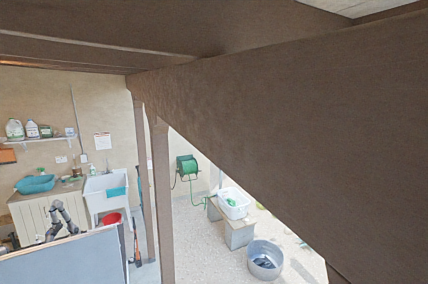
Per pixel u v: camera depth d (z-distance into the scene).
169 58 0.937
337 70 0.148
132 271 2.568
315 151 0.172
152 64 0.913
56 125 2.882
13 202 2.505
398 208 0.124
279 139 0.211
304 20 0.467
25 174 2.889
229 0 0.382
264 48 0.216
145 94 1.135
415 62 0.111
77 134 3.008
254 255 2.825
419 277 0.120
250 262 2.512
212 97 0.347
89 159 3.183
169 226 1.287
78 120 2.978
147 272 2.557
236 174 0.301
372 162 0.134
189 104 0.461
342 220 0.157
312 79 0.168
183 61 0.968
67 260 1.103
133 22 0.326
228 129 0.308
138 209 3.769
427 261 0.116
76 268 1.135
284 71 0.194
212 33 0.385
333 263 0.169
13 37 0.707
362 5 0.457
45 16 0.282
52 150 2.944
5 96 2.585
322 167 0.168
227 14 0.387
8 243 3.002
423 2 0.422
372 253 0.141
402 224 0.124
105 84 3.000
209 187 4.333
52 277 1.096
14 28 0.273
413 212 0.118
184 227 3.348
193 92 0.429
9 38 0.704
